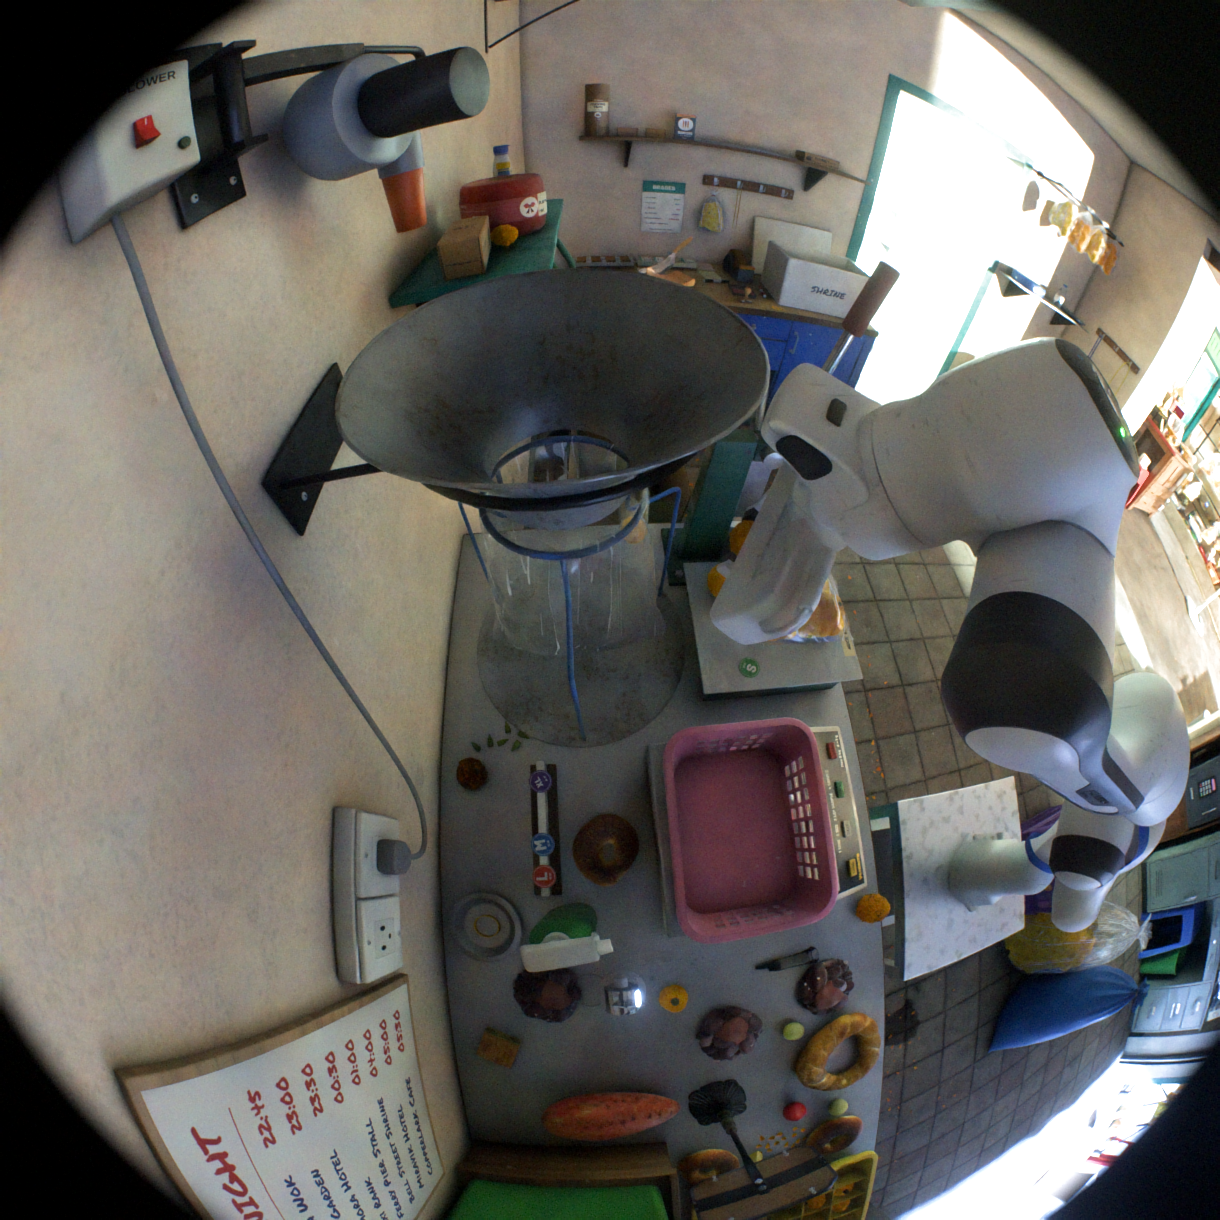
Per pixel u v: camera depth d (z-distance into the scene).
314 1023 0.205
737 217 1.594
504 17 0.417
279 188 0.174
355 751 0.416
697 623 0.706
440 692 0.710
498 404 0.404
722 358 0.330
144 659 0.158
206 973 0.137
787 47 0.654
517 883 0.590
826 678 0.666
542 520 0.385
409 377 0.333
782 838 0.527
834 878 0.426
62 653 0.095
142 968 0.088
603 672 0.744
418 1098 0.288
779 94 0.935
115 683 0.133
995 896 0.582
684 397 0.356
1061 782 0.161
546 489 0.235
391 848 0.364
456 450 0.358
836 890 0.420
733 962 0.537
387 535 0.527
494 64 0.543
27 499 0.063
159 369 0.139
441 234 0.586
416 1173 0.190
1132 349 1.138
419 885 0.514
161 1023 0.078
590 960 0.348
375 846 0.363
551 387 0.419
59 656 0.092
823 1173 0.183
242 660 0.254
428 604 0.678
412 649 0.603
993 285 1.646
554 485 0.219
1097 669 0.115
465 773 0.628
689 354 0.357
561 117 1.110
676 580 0.822
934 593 1.836
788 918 0.416
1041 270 1.380
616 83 0.951
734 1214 0.156
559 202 0.728
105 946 0.070
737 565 0.324
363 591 0.462
